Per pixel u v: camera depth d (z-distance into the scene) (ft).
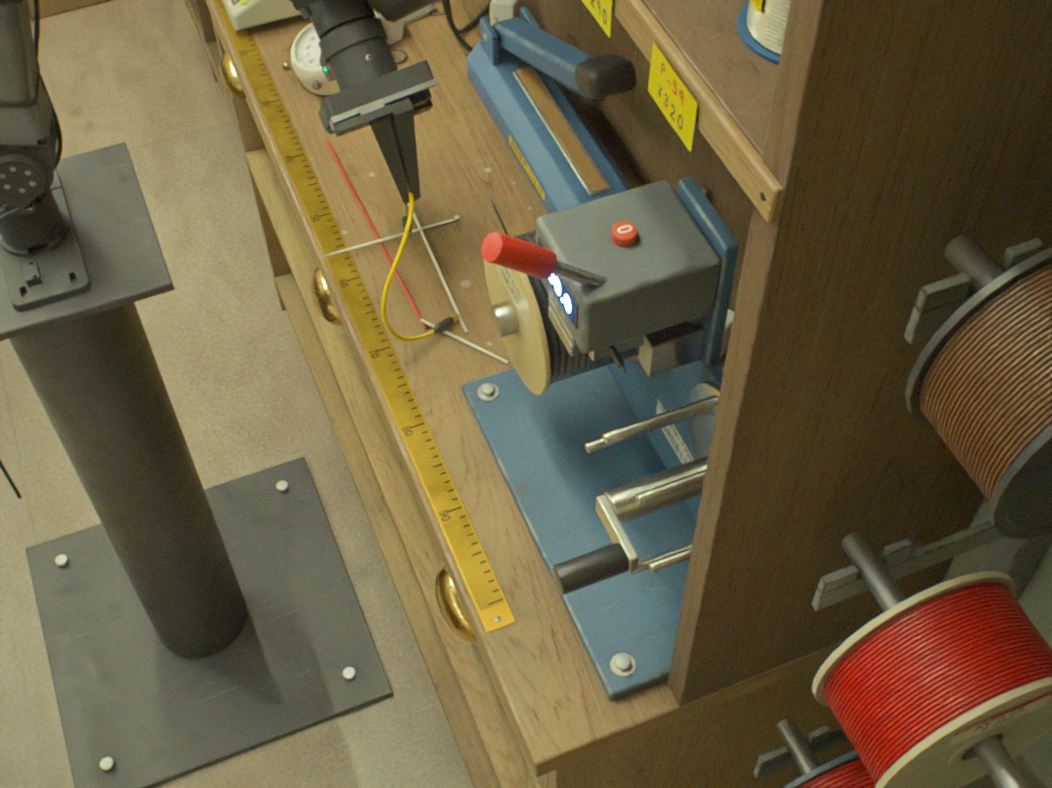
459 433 3.934
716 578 2.879
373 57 3.763
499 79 4.716
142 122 8.768
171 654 6.321
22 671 6.314
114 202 4.438
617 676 3.402
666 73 2.159
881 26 1.751
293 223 6.422
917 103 1.904
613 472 3.795
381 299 4.267
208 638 6.189
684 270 2.914
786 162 1.899
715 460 2.564
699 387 3.187
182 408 7.288
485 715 4.842
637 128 4.467
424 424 3.951
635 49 4.268
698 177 4.107
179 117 8.798
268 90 4.911
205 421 7.232
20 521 6.838
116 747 6.033
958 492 3.049
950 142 2.007
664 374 3.550
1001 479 1.772
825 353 2.336
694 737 3.658
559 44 4.326
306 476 6.954
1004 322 1.788
